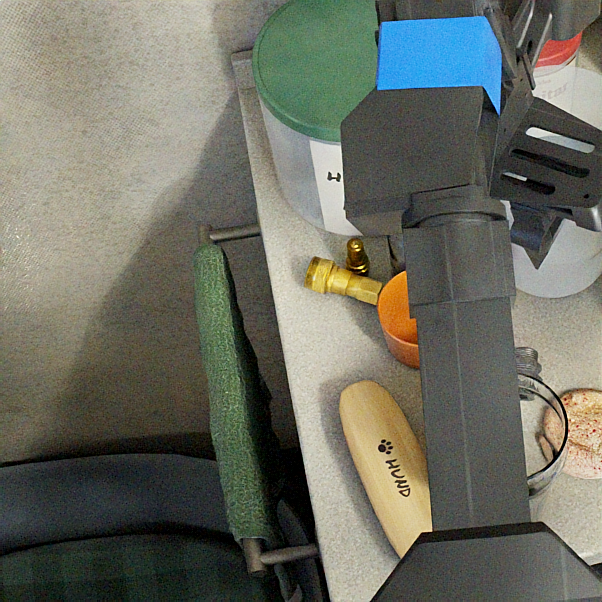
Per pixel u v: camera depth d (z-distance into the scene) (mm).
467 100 562
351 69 1037
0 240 1353
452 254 540
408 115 566
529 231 681
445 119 561
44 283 1424
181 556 1718
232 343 1140
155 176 1322
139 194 1339
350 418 949
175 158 1307
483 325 531
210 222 1396
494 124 593
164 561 1715
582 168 652
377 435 935
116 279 1443
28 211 1326
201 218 1388
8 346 1507
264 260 1468
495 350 526
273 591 1690
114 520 1785
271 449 1200
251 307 1535
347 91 1022
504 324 530
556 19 680
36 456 1728
